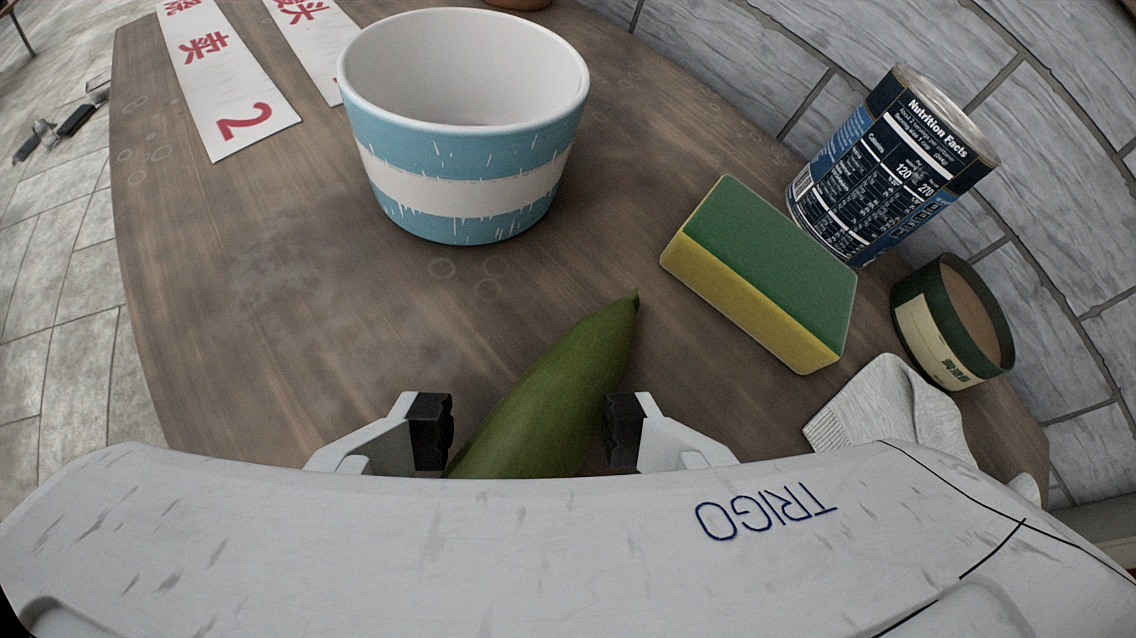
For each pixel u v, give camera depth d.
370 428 0.083
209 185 0.147
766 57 0.284
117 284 0.728
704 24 0.303
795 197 0.241
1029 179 0.182
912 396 0.189
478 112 0.199
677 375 0.161
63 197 0.757
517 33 0.161
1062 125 0.149
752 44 0.285
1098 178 0.141
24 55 0.945
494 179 0.129
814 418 0.166
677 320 0.176
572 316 0.163
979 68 0.175
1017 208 0.197
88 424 0.549
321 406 0.119
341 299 0.140
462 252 0.165
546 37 0.156
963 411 0.200
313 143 0.175
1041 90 0.150
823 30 0.239
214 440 0.101
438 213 0.141
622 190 0.212
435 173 0.121
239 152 0.161
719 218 0.175
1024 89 0.159
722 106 0.302
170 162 0.146
